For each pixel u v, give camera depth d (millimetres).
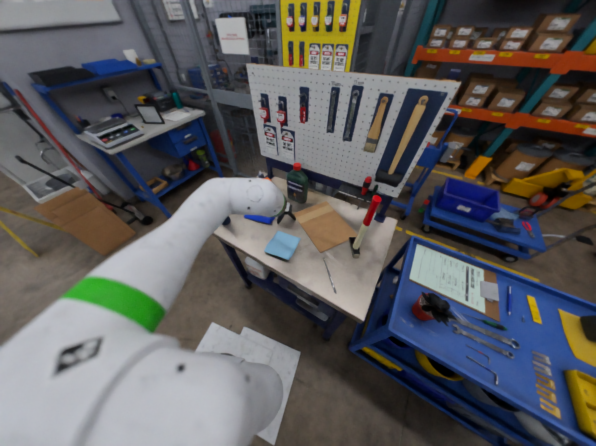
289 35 1221
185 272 333
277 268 784
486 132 2689
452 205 1710
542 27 1696
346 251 827
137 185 2379
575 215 2061
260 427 334
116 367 169
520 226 1620
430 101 545
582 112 1780
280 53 1339
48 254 1959
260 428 340
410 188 2458
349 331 1401
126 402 156
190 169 2562
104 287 235
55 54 1496
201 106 2289
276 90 777
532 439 693
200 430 144
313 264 791
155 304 267
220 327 769
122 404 155
